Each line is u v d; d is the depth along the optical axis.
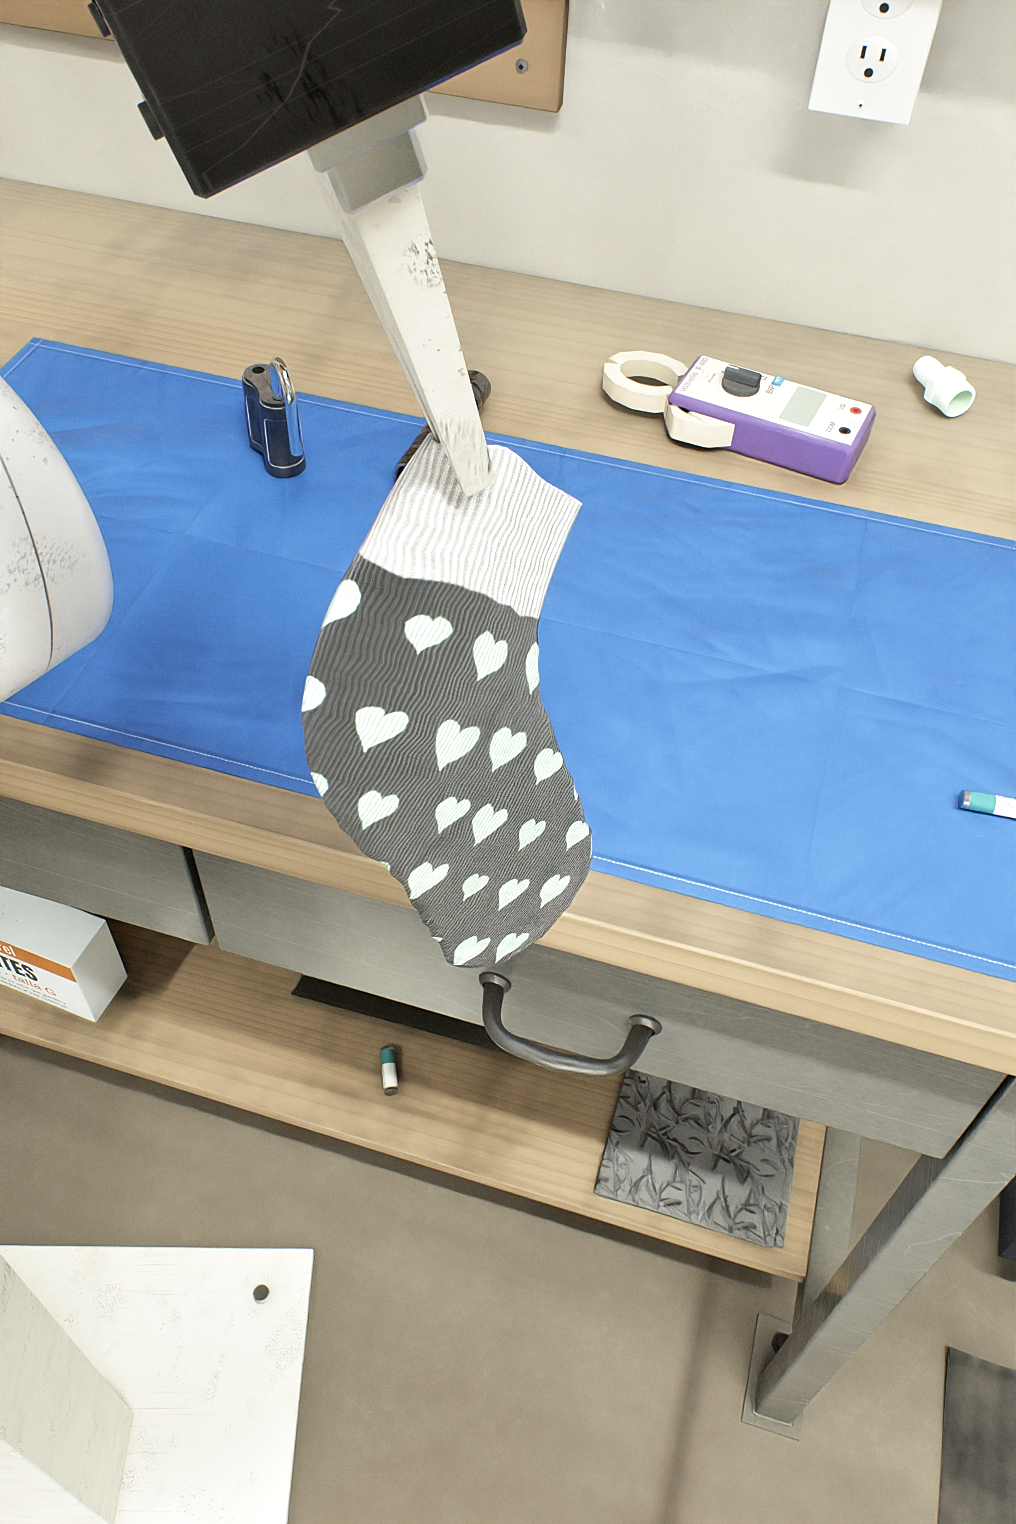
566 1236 1.370
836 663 0.754
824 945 0.623
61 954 1.208
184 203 1.101
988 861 0.660
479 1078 1.258
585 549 0.816
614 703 0.726
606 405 0.927
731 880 0.646
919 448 0.905
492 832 0.432
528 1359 1.286
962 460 0.897
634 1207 1.178
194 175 0.205
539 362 0.962
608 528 0.831
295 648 0.746
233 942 0.829
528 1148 1.212
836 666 0.752
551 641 0.758
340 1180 1.402
